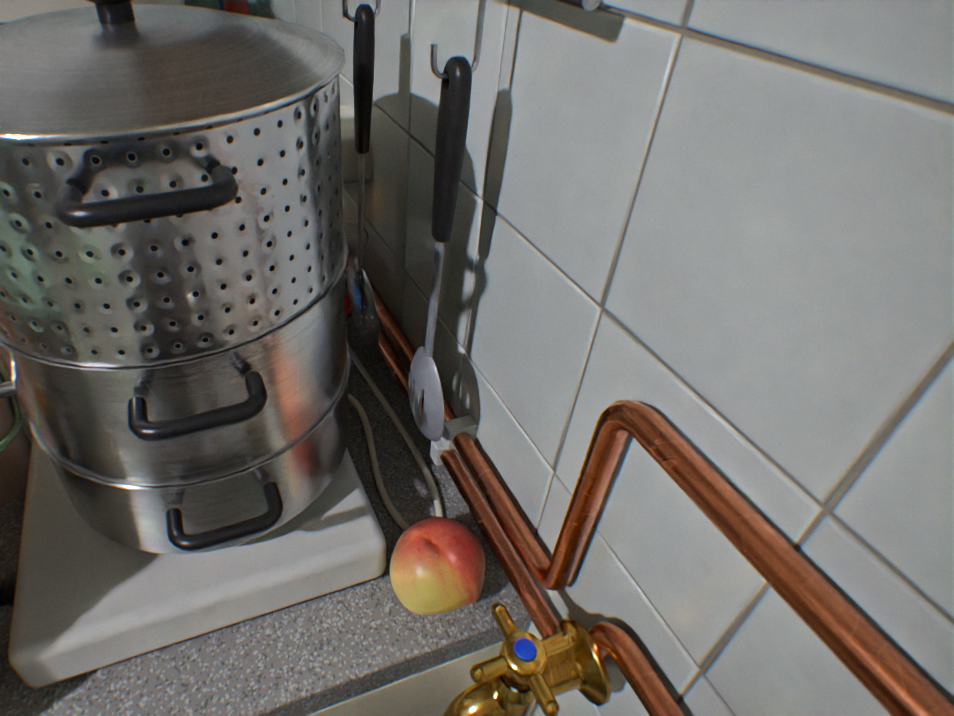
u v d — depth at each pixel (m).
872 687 0.223
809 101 0.225
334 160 0.383
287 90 0.312
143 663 0.505
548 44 0.362
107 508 0.449
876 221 0.212
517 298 0.459
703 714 0.354
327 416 0.474
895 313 0.213
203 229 0.315
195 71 0.306
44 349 0.352
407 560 0.510
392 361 0.728
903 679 0.218
